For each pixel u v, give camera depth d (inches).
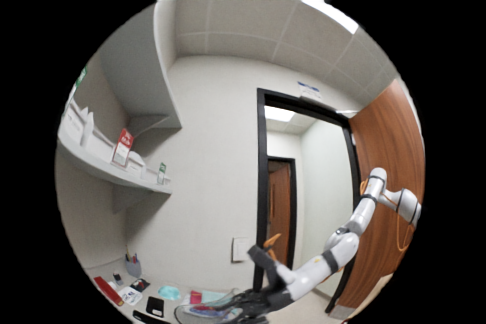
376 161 25.53
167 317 7.06
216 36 29.18
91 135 4.75
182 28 22.70
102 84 8.70
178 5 9.23
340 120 39.51
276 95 34.34
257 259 7.62
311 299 38.59
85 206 8.74
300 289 6.60
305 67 39.02
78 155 3.27
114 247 14.48
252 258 7.60
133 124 21.61
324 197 62.43
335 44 21.91
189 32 25.44
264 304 6.54
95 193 12.21
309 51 30.79
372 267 14.65
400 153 14.42
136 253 19.76
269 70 38.11
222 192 26.35
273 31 25.97
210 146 28.31
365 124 29.23
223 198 26.09
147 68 11.58
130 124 21.50
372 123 25.85
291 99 34.98
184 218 24.00
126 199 18.12
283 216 88.85
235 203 26.17
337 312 12.84
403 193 6.04
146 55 9.31
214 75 33.98
